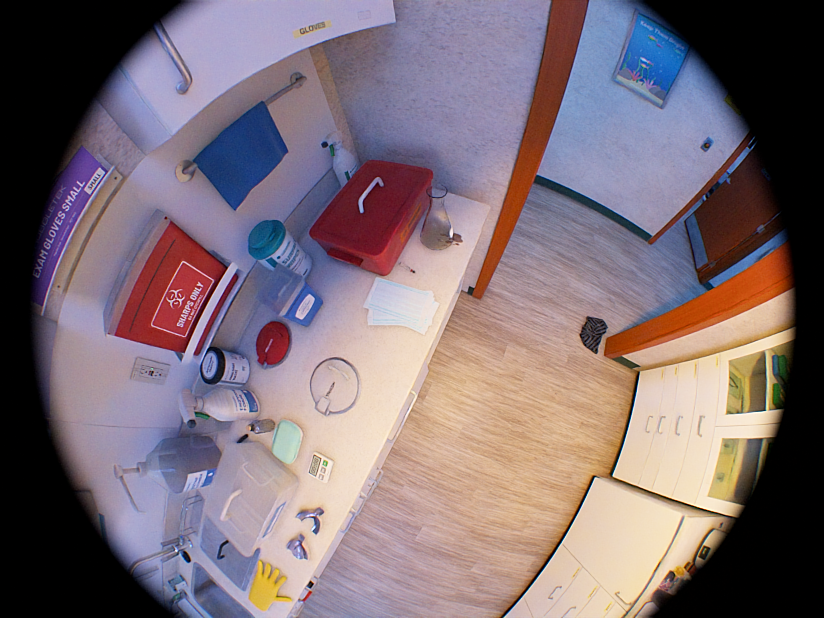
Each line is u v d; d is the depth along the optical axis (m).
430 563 0.958
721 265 0.995
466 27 0.266
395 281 0.653
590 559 0.542
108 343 0.218
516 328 1.463
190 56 0.072
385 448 0.839
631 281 1.474
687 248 1.511
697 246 1.383
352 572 0.946
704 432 0.427
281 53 0.161
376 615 0.764
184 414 0.309
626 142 1.015
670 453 0.586
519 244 1.683
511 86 0.372
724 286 0.389
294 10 0.118
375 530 1.081
